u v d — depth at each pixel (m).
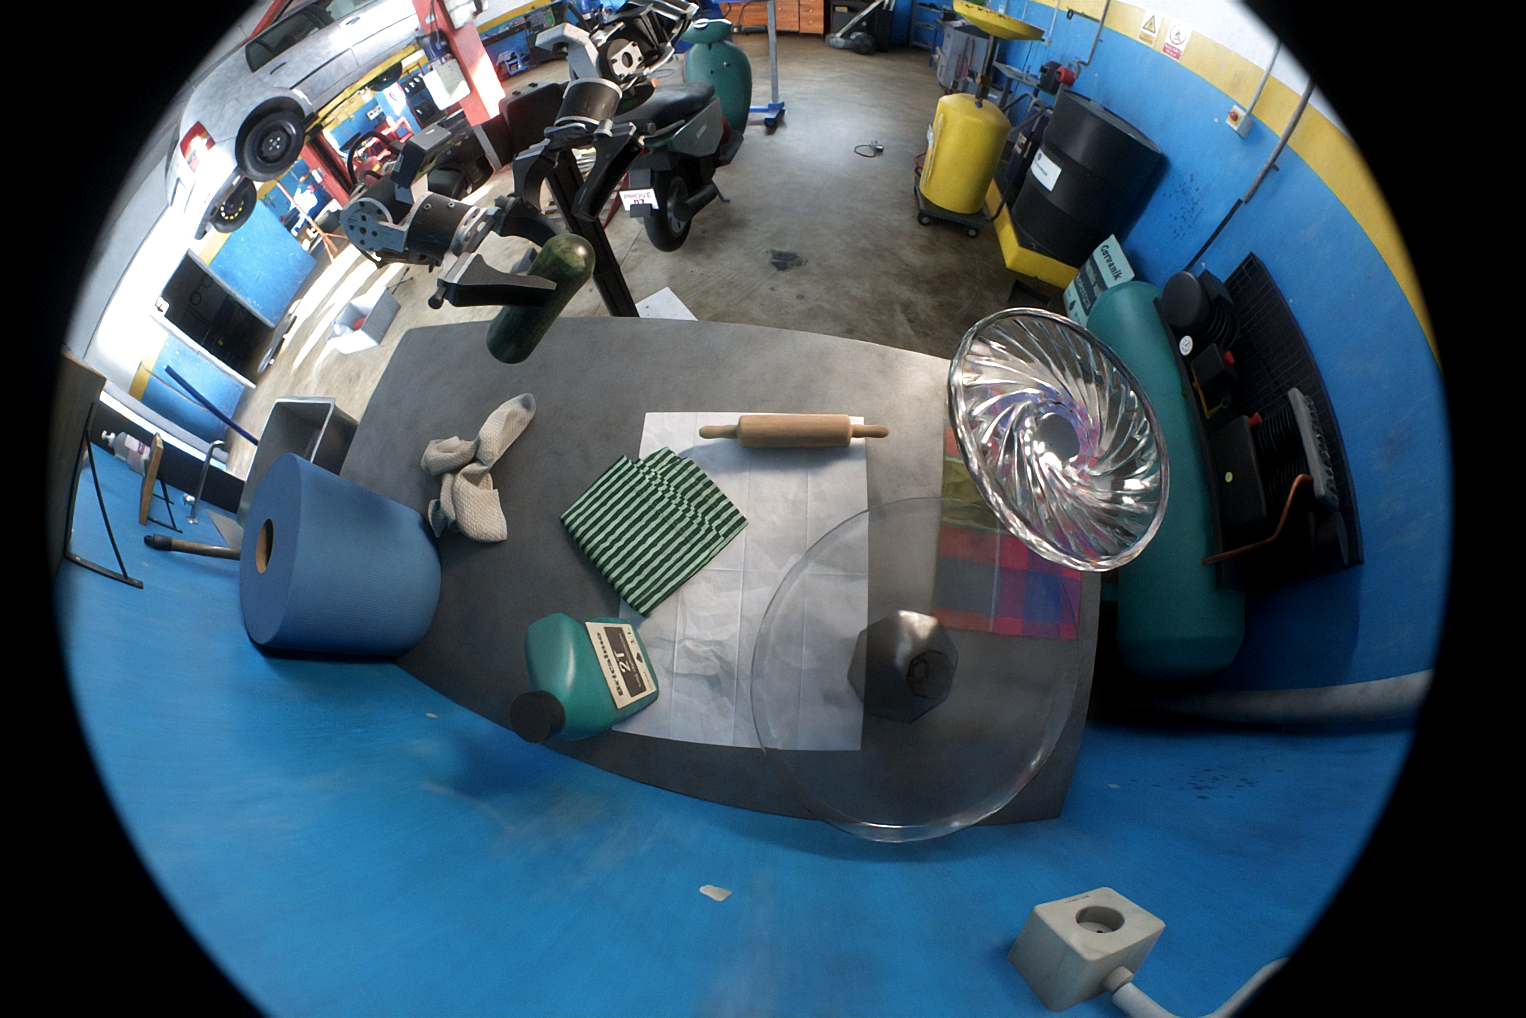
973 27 1.652
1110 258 1.198
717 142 1.517
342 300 2.273
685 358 0.579
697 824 0.344
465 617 0.487
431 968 0.063
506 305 0.280
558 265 0.287
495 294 0.273
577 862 0.224
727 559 0.490
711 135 1.422
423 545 0.482
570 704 0.263
